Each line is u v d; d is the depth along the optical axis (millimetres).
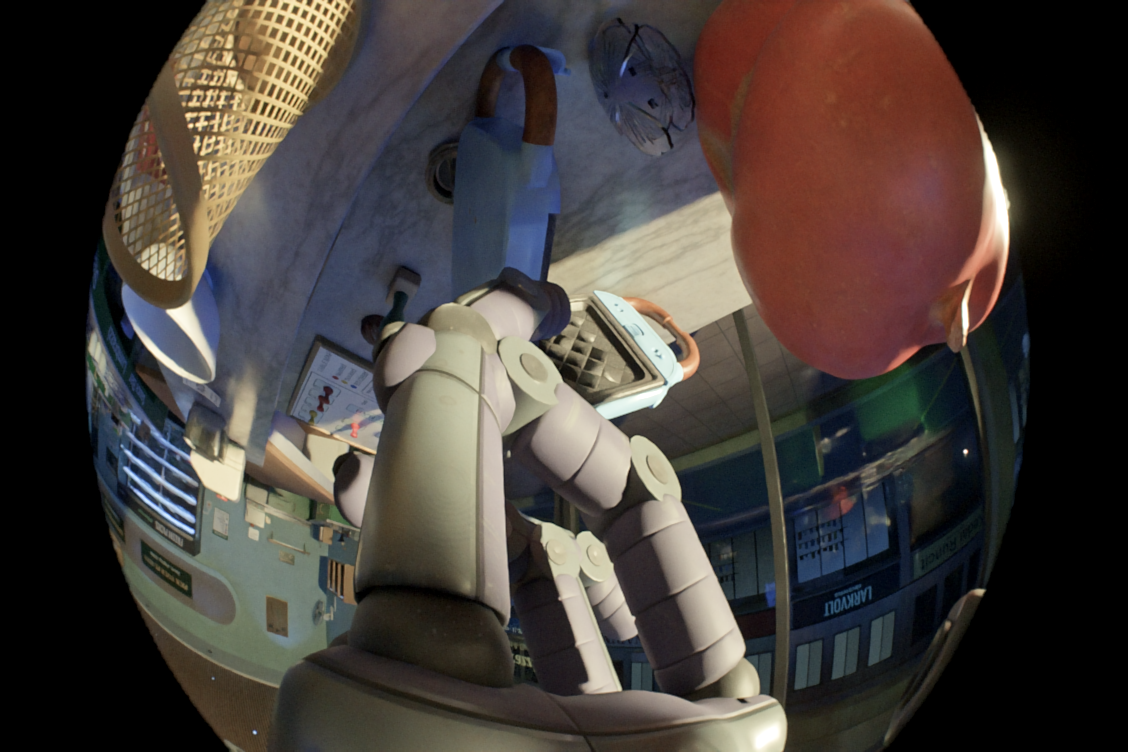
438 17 78
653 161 271
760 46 96
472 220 221
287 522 4280
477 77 211
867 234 85
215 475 426
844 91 60
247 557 3429
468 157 215
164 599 1502
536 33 185
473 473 51
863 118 59
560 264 372
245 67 62
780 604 952
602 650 93
